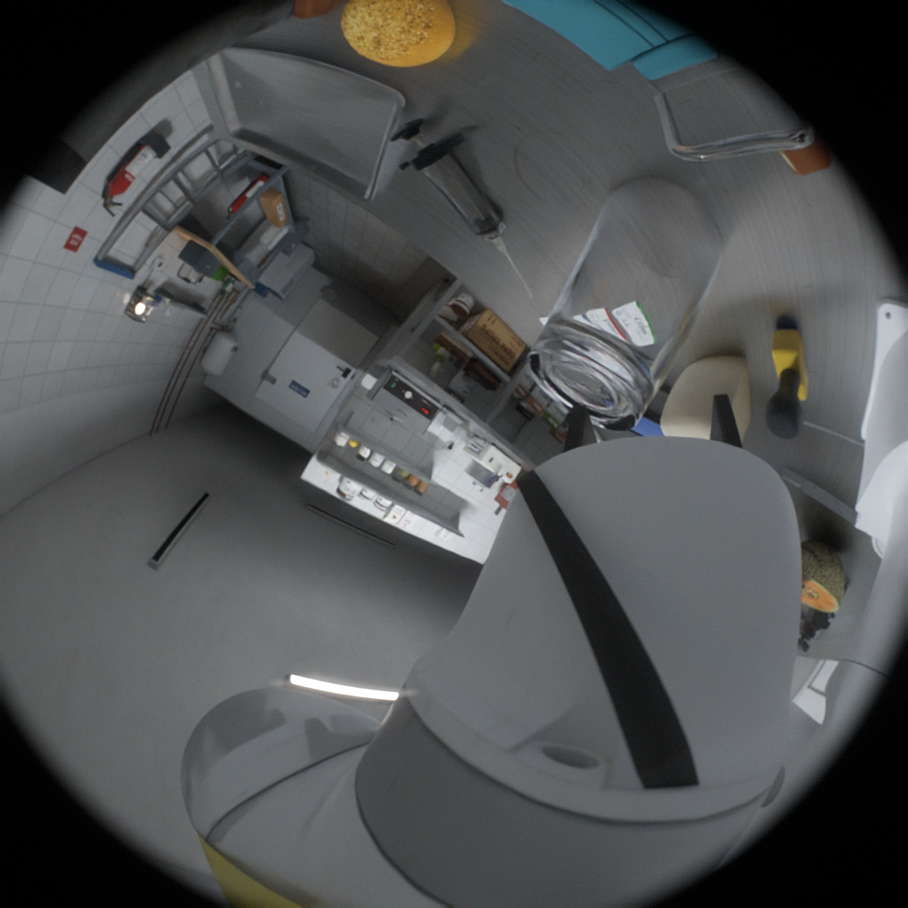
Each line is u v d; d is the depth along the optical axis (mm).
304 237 2472
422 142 126
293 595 2074
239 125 121
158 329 1517
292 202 1729
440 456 2536
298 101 95
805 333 64
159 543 1406
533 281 265
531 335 383
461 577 4795
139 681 563
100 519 1035
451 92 78
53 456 715
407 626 2663
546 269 233
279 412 3640
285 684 1256
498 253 253
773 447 162
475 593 55
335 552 3141
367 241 2008
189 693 750
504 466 2255
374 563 3490
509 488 2677
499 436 1851
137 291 990
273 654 1413
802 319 61
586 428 76
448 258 315
